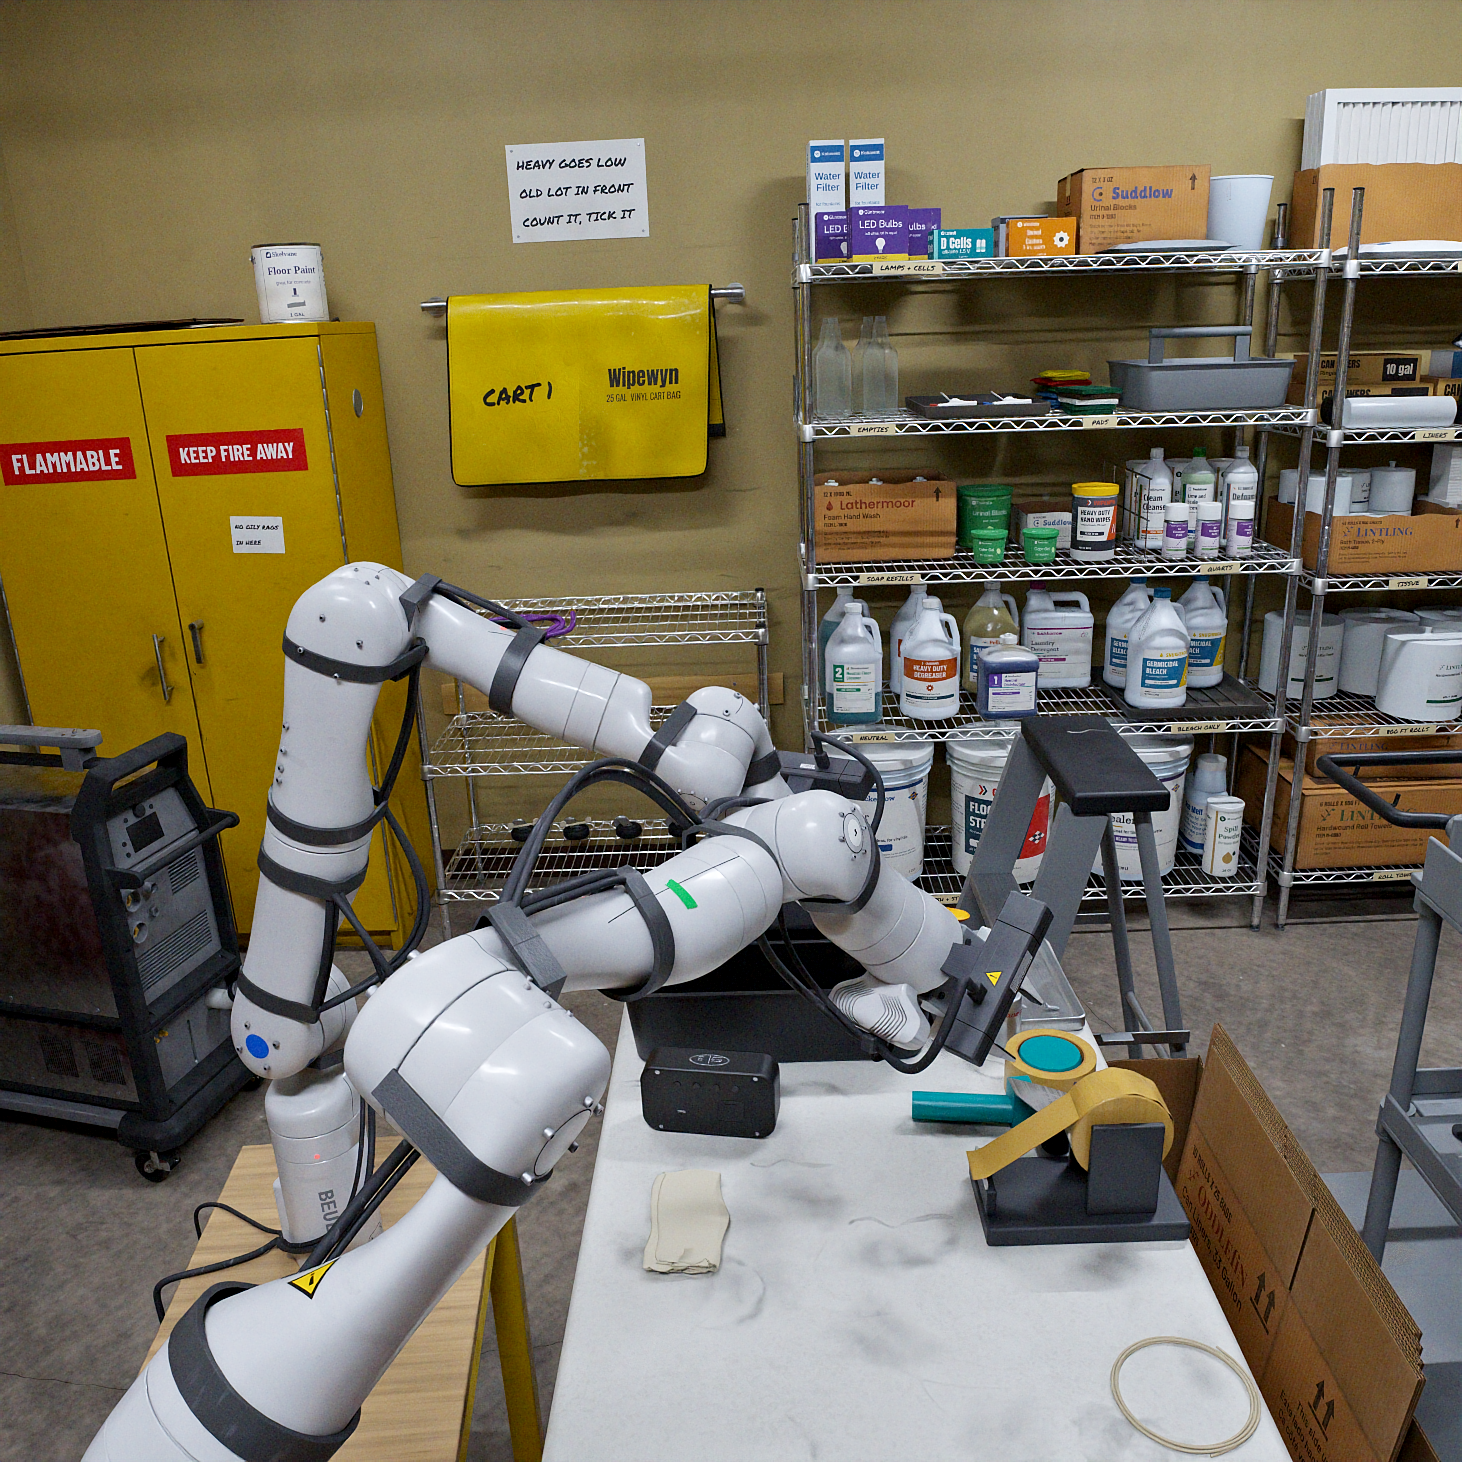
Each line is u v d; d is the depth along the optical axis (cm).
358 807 104.2
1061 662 331.7
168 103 307.1
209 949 255.5
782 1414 100.2
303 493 291.5
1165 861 322.4
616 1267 117.2
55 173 312.8
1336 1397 134.6
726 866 72.4
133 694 308.5
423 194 313.4
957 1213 122.4
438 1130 52.1
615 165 310.3
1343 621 323.5
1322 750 319.4
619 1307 112.2
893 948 86.9
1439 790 311.5
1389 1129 158.2
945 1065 147.0
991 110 304.6
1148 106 303.4
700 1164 131.4
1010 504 317.3
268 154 310.8
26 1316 208.2
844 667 306.5
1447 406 281.0
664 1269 115.5
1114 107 303.7
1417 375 297.3
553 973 59.1
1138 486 319.2
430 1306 54.5
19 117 308.5
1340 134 289.1
